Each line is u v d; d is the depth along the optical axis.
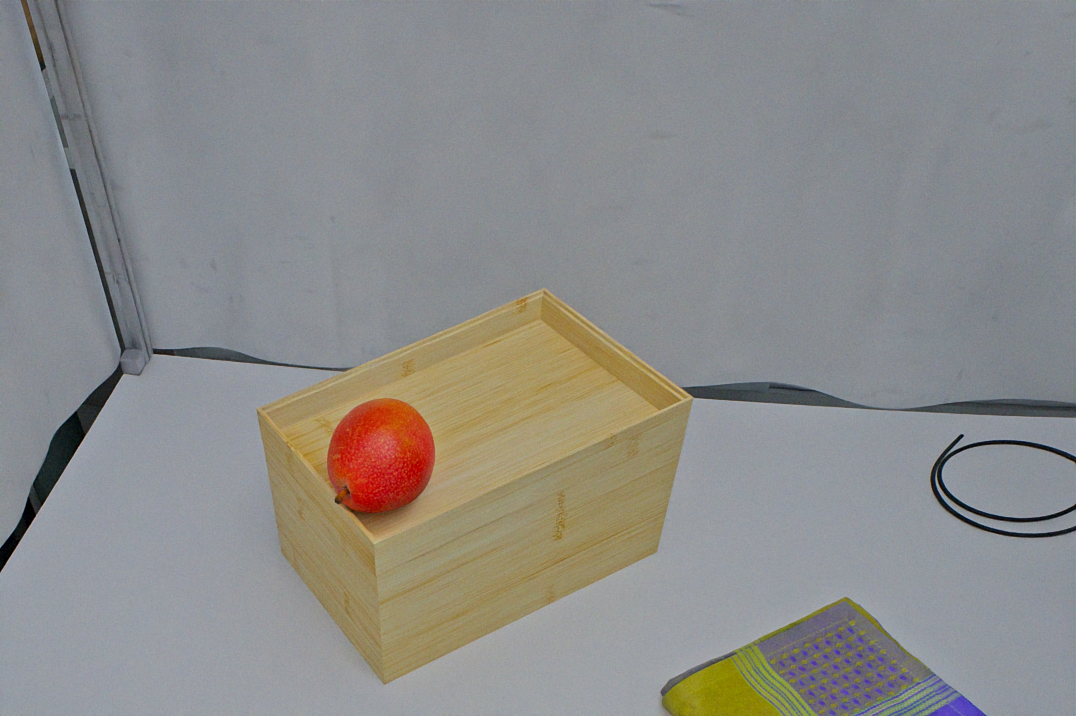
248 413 1.016
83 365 1.035
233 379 1.052
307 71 0.842
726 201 0.843
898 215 0.826
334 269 0.967
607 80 0.793
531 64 0.806
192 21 0.845
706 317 0.921
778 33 0.755
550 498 0.734
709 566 0.837
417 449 0.682
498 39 0.801
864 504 0.863
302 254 0.962
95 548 0.917
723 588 0.822
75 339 1.013
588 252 0.894
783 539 0.848
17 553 0.922
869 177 0.820
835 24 0.753
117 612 0.867
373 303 0.993
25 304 0.937
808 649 0.756
